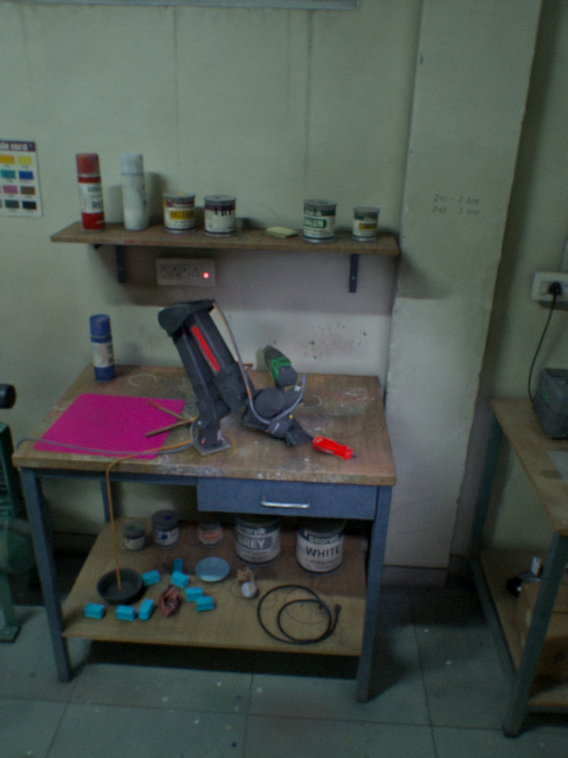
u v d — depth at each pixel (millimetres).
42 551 1813
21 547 2063
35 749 1832
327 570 2200
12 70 1854
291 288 2087
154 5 1766
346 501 1680
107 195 1992
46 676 2059
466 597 2432
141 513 2500
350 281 2049
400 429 2194
